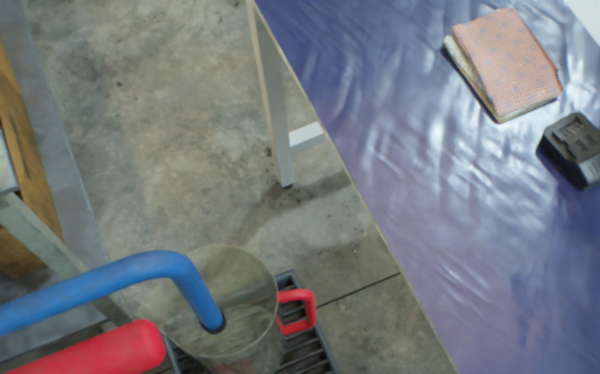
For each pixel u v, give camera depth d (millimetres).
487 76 1049
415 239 981
